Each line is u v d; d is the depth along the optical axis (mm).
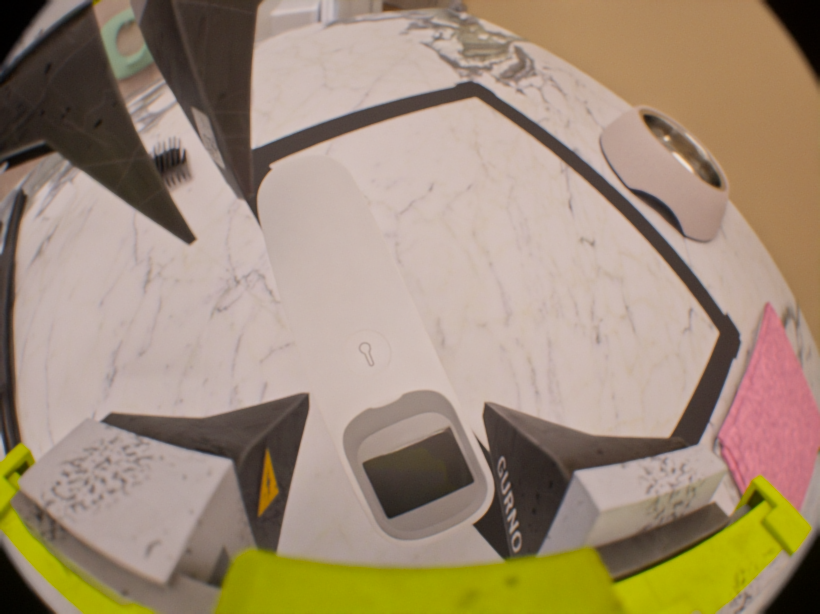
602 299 246
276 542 68
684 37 279
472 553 159
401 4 3078
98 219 237
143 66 885
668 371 222
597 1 359
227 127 60
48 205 243
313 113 320
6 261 174
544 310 236
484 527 167
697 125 364
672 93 370
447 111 341
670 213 292
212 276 222
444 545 161
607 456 60
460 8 571
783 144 227
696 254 292
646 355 227
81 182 260
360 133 307
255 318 212
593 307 242
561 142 341
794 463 156
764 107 226
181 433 57
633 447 62
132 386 179
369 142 301
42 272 204
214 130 58
